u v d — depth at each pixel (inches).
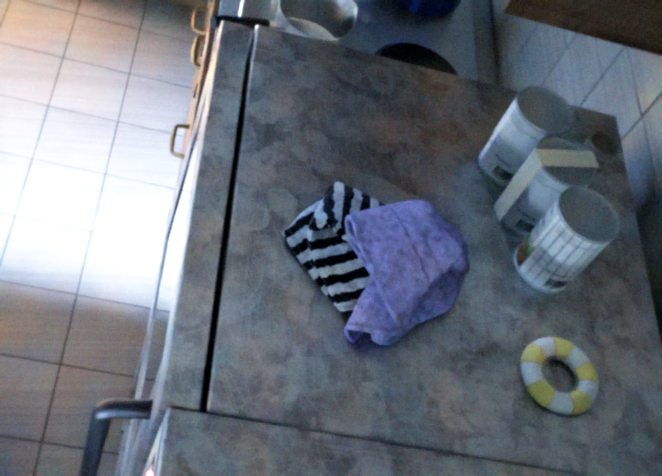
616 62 57.61
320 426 35.47
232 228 39.57
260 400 35.37
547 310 41.99
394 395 37.18
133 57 115.29
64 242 97.48
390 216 39.23
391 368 37.86
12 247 95.40
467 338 39.82
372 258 38.01
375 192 43.06
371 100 46.48
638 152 52.86
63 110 107.35
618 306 43.37
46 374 88.75
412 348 38.71
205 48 68.80
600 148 48.78
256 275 38.55
